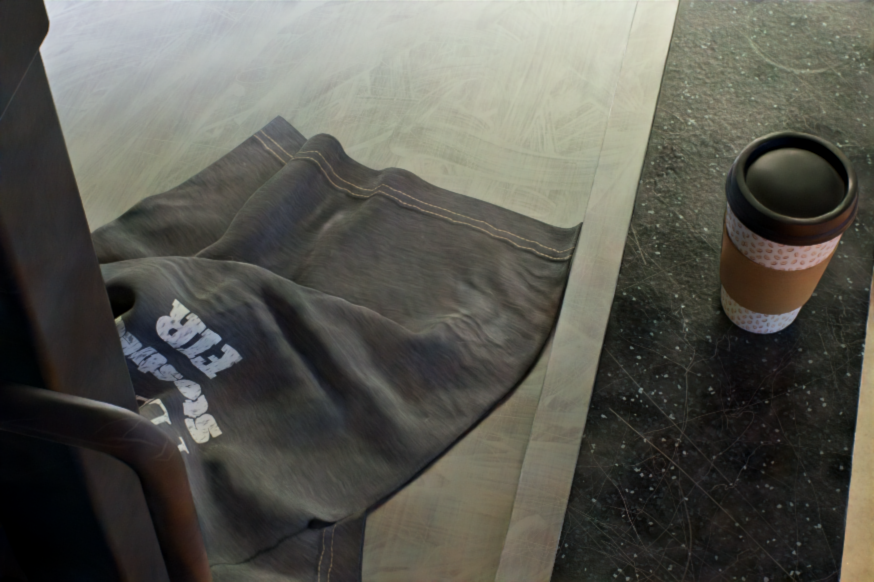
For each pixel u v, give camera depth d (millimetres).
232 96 946
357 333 829
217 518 778
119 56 964
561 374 816
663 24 965
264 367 819
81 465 401
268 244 865
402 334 823
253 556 767
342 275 863
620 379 818
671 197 890
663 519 771
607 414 806
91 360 389
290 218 878
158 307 799
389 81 955
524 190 907
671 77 944
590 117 940
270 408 812
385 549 773
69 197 352
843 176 762
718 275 858
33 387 346
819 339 835
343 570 759
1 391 344
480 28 982
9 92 300
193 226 878
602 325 834
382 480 792
